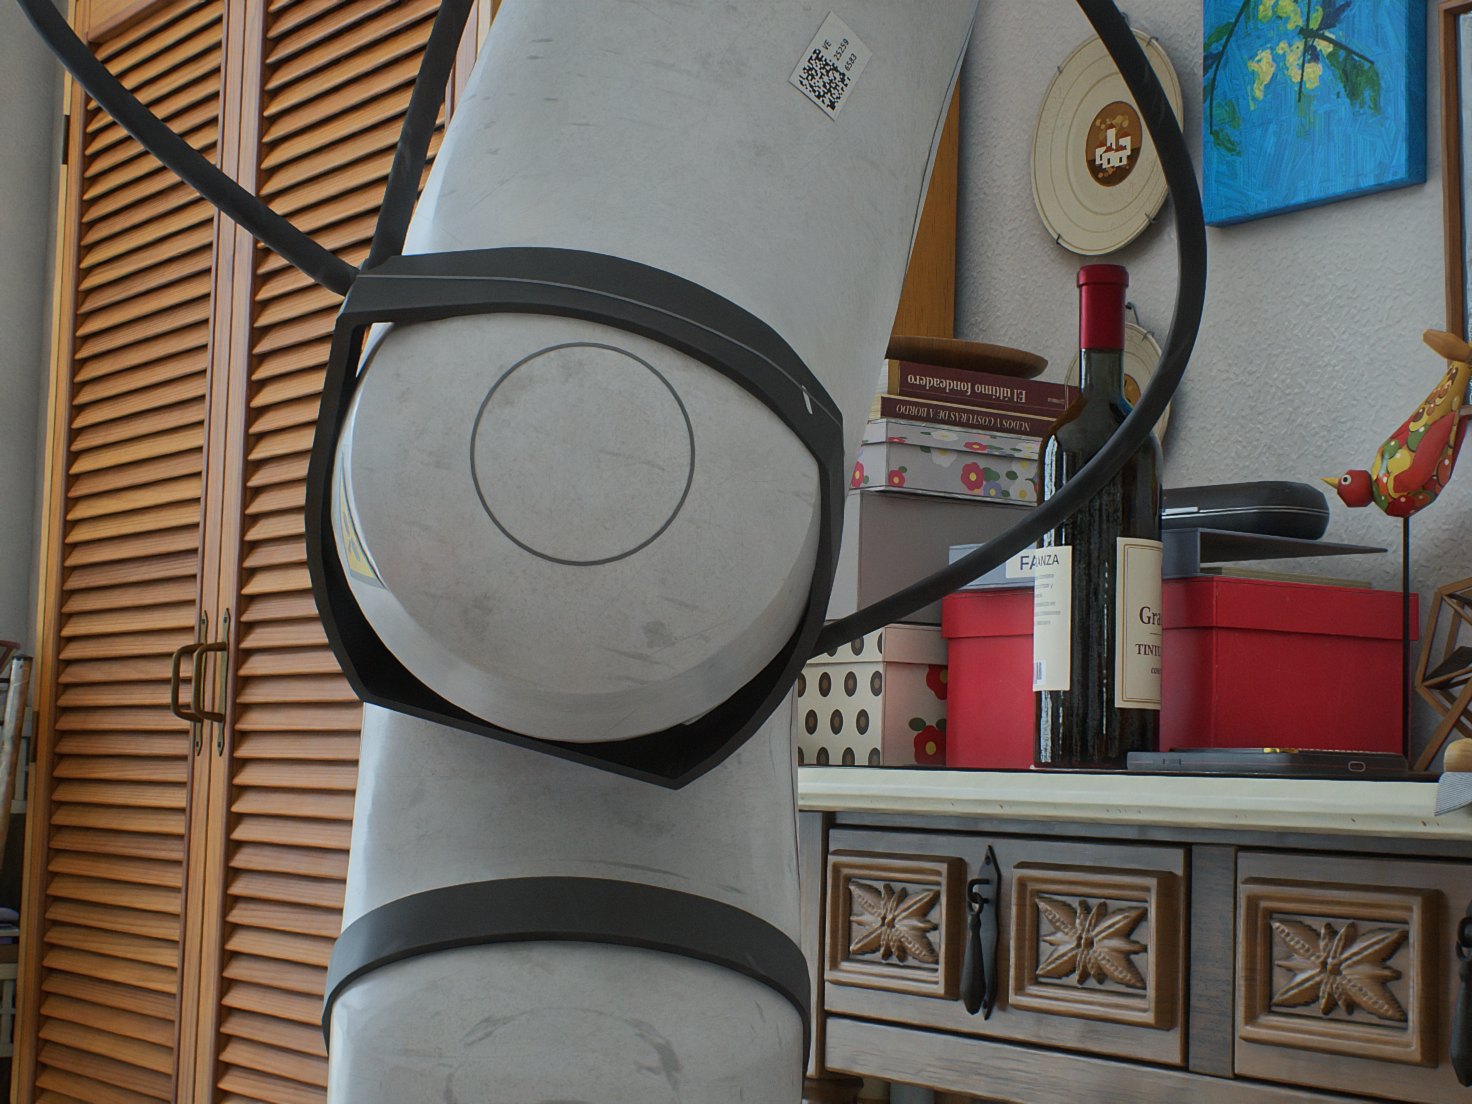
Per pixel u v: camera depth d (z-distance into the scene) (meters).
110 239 2.612
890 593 1.855
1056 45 2.100
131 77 2.577
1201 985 1.413
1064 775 1.427
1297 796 1.275
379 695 0.629
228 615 2.262
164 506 2.442
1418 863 1.293
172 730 2.364
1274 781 1.298
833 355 0.570
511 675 0.532
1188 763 1.424
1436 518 1.741
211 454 2.322
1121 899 1.465
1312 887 1.338
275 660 2.196
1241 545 1.717
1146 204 1.979
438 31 0.563
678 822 0.647
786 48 0.594
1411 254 1.776
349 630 0.624
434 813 0.646
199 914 2.270
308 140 2.213
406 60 2.083
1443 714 1.569
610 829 0.644
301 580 2.157
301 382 2.193
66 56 0.581
